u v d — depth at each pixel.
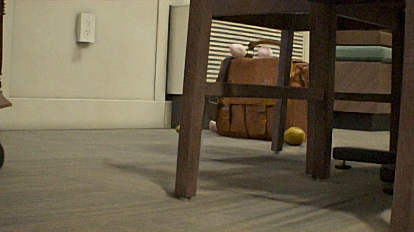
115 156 1.751
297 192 1.243
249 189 1.260
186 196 1.090
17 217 0.876
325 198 1.180
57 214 0.918
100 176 1.344
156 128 3.081
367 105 3.639
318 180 1.413
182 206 1.043
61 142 2.096
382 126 3.735
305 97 1.343
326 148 1.400
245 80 2.641
